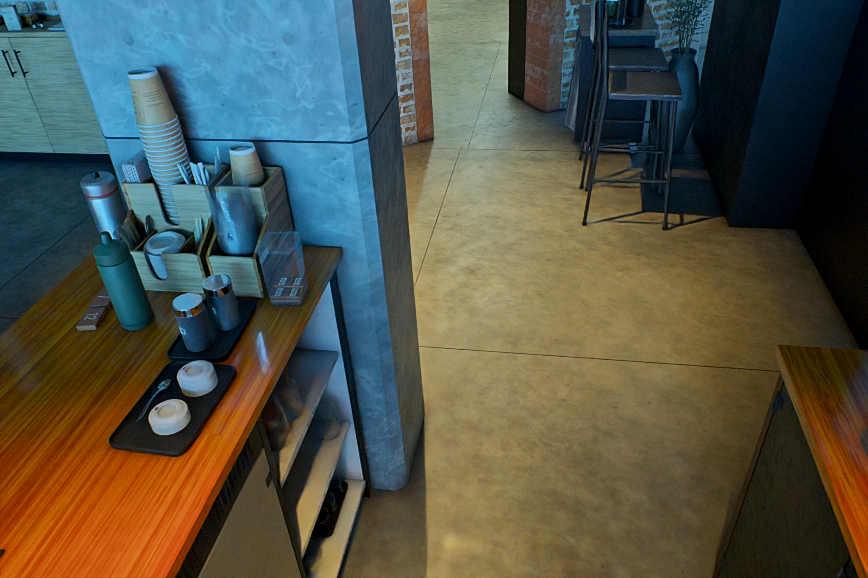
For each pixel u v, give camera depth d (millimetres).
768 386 2541
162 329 1431
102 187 1526
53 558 983
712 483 2187
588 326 2891
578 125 4230
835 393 1266
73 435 1186
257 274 1474
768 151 3261
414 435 2320
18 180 4447
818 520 1189
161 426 1159
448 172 4238
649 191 3897
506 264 3326
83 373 1324
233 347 1359
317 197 1612
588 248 3414
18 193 4279
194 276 1512
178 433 1173
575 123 4503
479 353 2778
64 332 1438
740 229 3498
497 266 3315
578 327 2889
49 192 4270
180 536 1004
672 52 4049
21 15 4160
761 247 3346
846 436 1178
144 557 977
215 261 1472
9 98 4362
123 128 1589
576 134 4266
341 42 1391
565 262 3316
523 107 5135
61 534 1016
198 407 1224
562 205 3806
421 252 3458
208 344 1360
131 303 1394
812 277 3113
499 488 2210
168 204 1561
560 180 4070
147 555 979
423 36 4287
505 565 1981
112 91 1537
